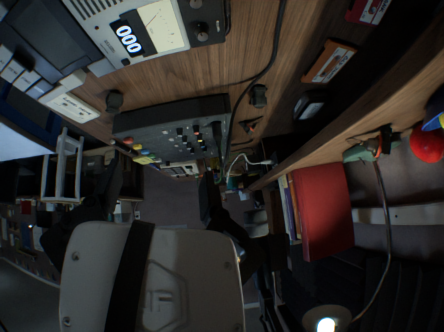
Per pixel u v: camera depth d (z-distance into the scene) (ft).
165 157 1.602
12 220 7.102
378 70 0.761
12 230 6.825
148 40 0.415
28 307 2.861
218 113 0.964
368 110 0.383
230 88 0.967
